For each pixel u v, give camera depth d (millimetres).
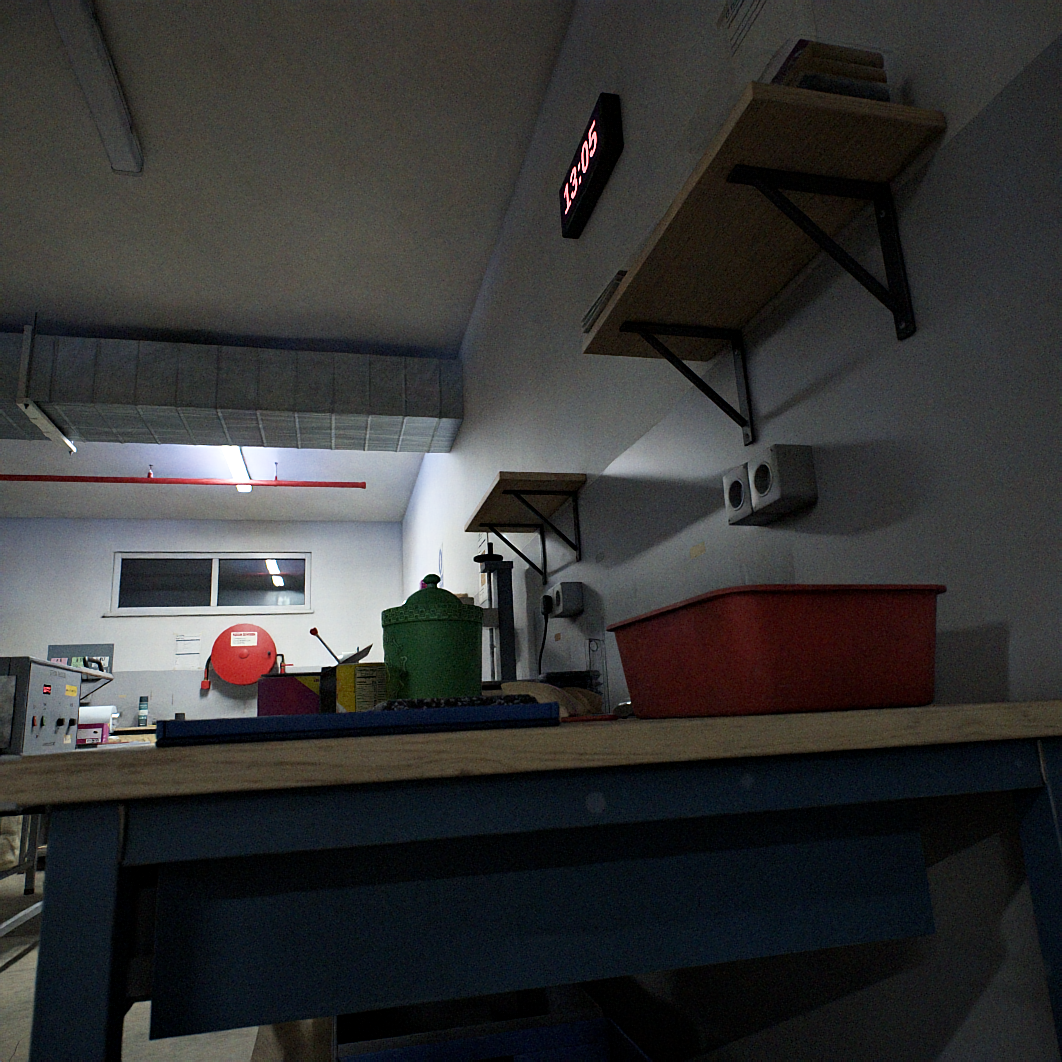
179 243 2974
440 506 4604
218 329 3618
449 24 2102
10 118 2341
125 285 3231
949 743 620
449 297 3448
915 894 674
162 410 3522
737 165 834
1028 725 619
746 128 784
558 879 608
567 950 597
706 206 902
